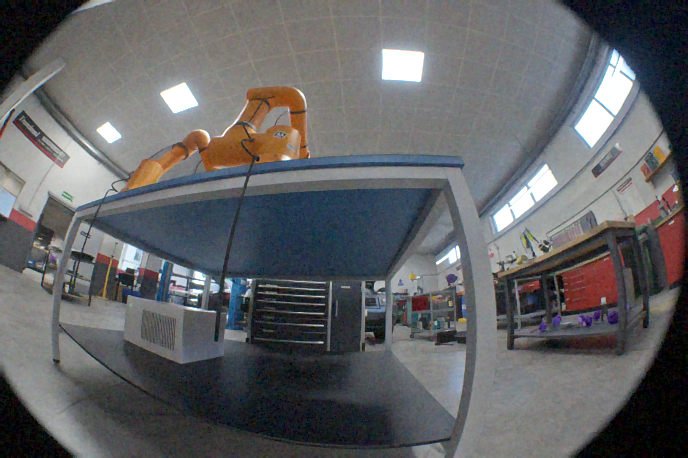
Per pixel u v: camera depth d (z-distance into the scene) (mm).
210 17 1276
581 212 2116
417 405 376
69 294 1611
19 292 605
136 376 346
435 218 557
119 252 4454
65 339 547
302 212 637
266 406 387
